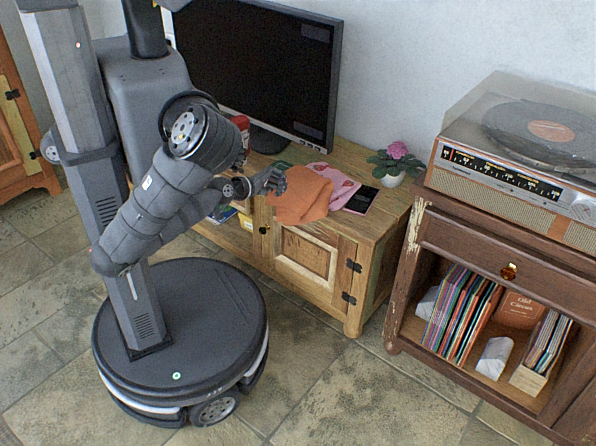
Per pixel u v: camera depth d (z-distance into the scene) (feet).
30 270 6.150
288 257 5.372
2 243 6.533
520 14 3.840
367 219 4.442
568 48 3.745
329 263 4.941
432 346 4.826
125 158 3.142
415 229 4.046
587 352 3.576
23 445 4.394
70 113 2.730
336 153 5.362
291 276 5.497
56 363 5.086
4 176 6.614
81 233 6.754
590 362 3.600
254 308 4.704
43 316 5.574
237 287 4.915
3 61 5.971
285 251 5.338
